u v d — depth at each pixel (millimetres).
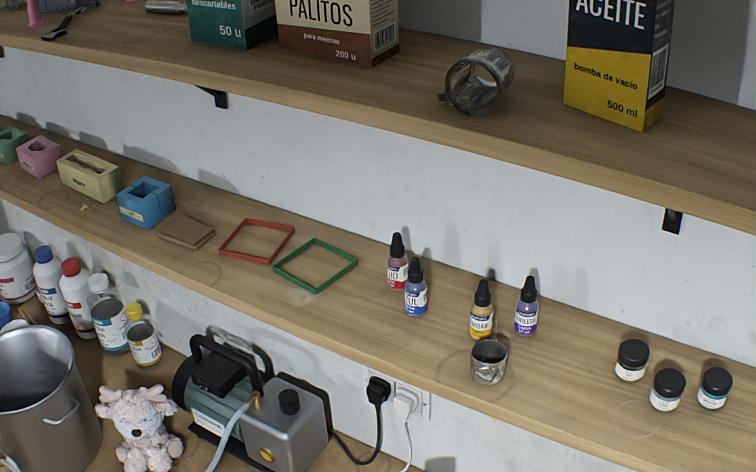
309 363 1258
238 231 1045
